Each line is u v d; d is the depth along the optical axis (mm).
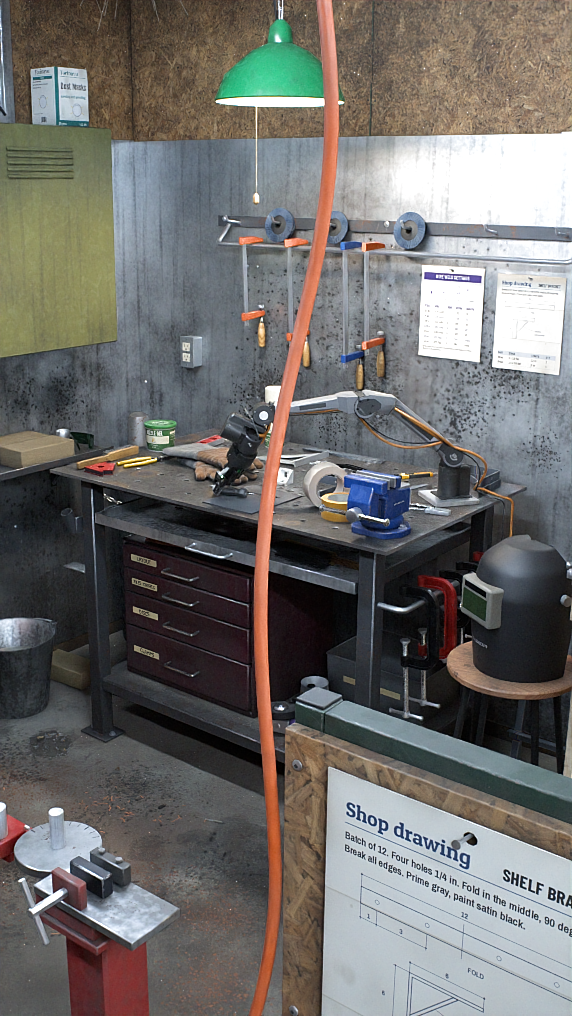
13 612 3934
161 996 2412
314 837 755
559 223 3051
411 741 701
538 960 654
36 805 3157
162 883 2810
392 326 3466
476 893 672
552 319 3122
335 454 3513
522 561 2440
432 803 683
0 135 3187
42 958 2526
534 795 649
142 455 3500
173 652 3379
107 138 3512
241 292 3818
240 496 3021
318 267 689
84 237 3515
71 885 1255
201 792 3238
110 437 4158
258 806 3167
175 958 2534
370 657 2783
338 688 3350
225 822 3085
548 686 2475
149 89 3873
